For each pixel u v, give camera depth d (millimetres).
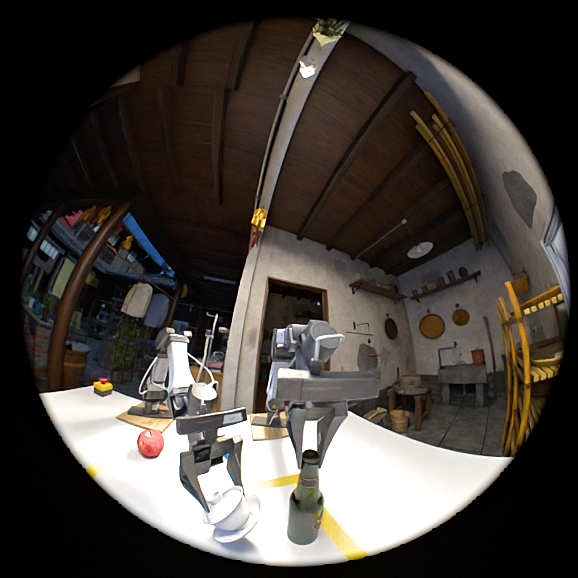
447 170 610
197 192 1362
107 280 3442
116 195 835
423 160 815
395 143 773
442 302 1980
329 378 126
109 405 201
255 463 242
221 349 6028
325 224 1885
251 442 339
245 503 76
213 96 462
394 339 2185
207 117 624
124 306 1383
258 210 1159
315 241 2247
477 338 1241
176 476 115
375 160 985
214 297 5516
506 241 667
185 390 246
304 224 1846
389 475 156
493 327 1016
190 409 187
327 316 1760
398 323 2418
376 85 354
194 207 1568
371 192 1331
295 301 4852
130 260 4952
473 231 1038
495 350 899
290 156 1061
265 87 469
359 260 2599
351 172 1156
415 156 760
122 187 894
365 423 455
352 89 439
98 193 687
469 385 1120
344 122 717
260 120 734
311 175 1241
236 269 3126
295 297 4914
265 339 3926
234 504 67
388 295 2405
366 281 2107
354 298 2104
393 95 358
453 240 1669
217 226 1944
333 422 138
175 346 317
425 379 1915
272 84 450
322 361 207
